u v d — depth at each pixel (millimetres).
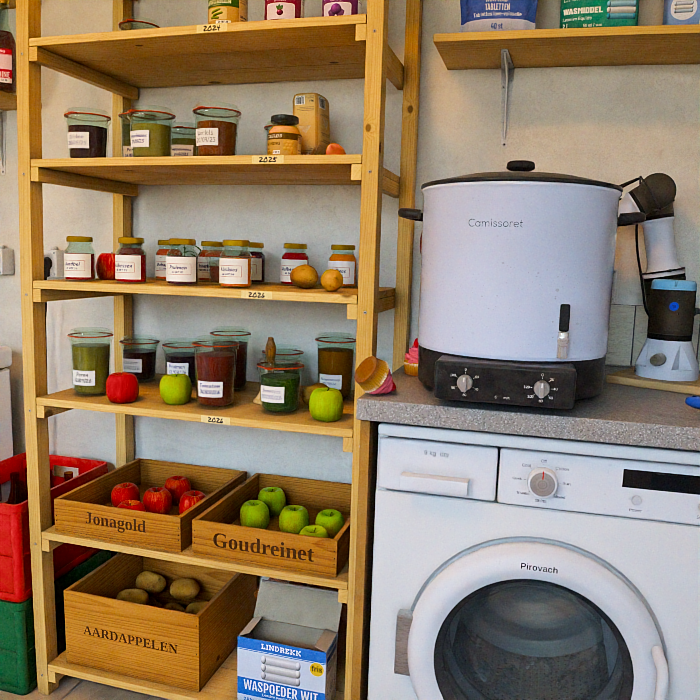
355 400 1441
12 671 1748
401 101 1774
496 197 1139
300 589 1706
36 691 1775
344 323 1886
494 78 1707
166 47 1541
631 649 1147
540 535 1207
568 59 1595
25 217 1601
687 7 1413
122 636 1703
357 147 1818
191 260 1570
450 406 1187
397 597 1292
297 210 1882
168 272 1573
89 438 2150
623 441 1116
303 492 1921
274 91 1859
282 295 1456
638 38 1420
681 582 1153
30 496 1694
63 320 2123
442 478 1220
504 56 1567
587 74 1649
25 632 1733
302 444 1961
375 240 1389
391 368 1866
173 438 2070
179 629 1655
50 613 1752
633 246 1669
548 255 1135
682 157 1616
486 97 1718
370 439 1262
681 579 1152
